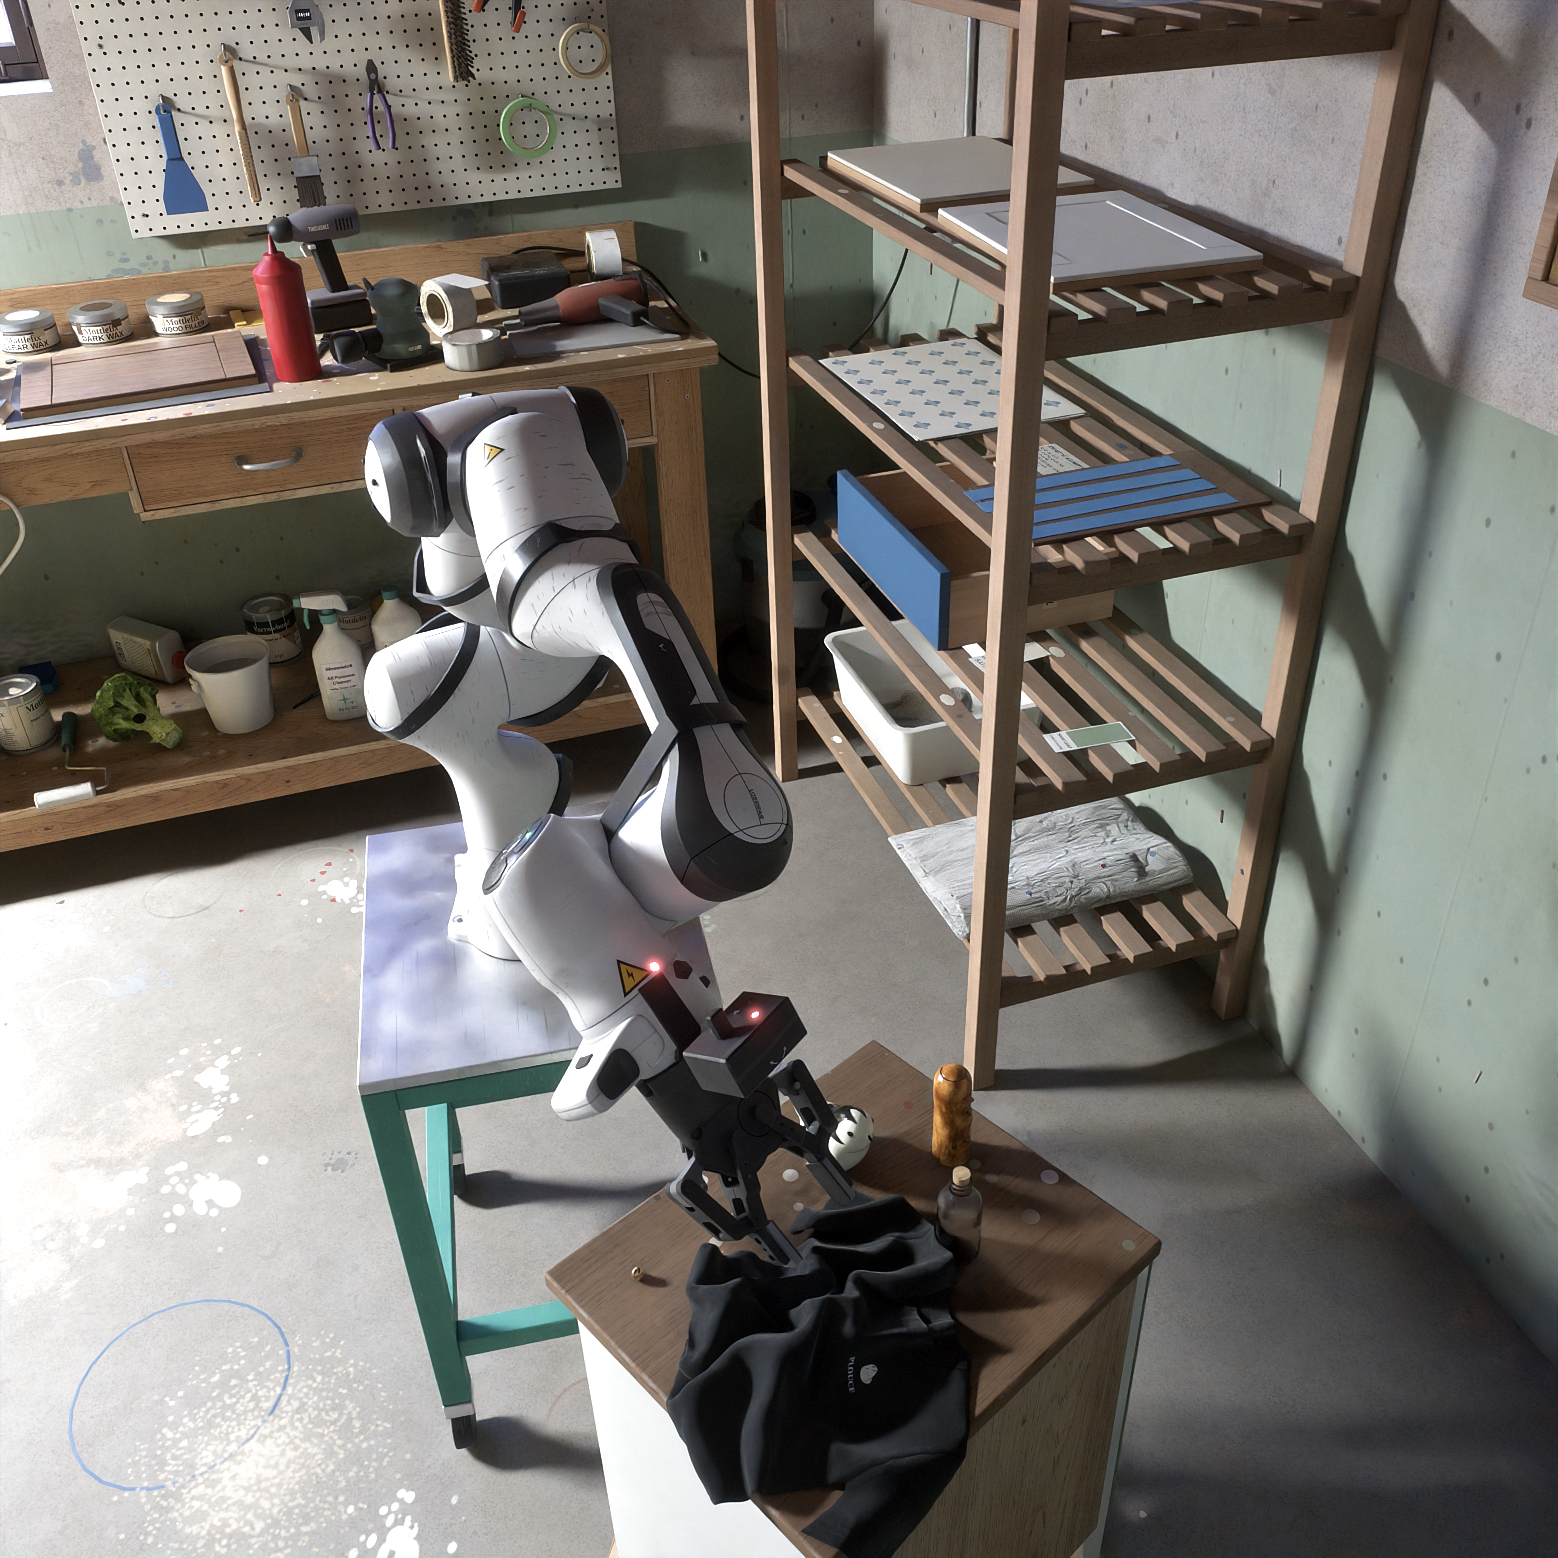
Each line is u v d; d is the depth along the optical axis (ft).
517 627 3.599
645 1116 7.567
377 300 8.350
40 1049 8.121
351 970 8.594
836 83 10.133
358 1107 7.682
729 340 10.847
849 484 8.582
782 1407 3.786
